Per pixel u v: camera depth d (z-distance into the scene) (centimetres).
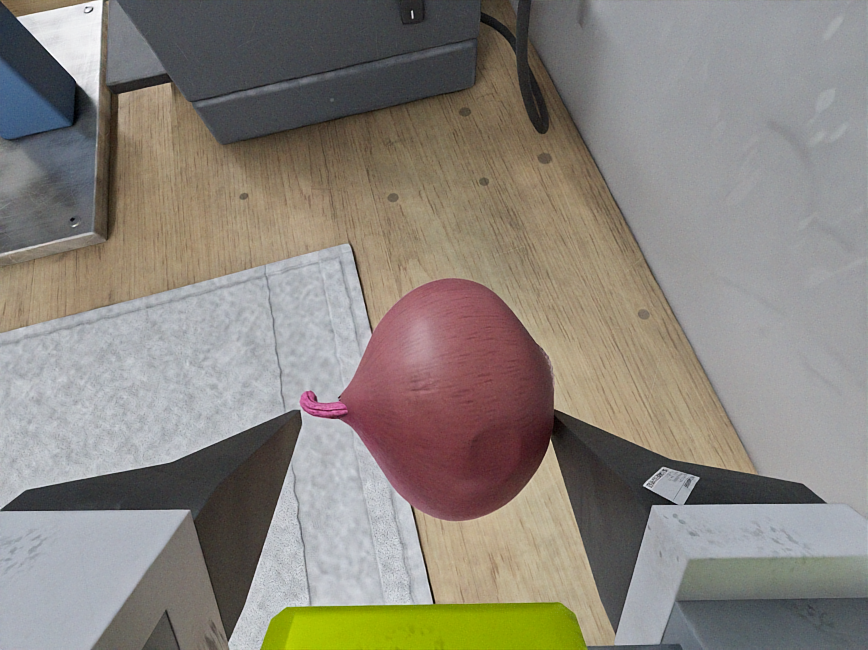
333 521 24.2
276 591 23.1
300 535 24.0
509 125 34.9
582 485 10.5
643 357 27.3
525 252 30.5
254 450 9.8
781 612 6.5
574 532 23.8
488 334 11.1
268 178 33.9
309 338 28.4
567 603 22.5
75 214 31.6
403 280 30.0
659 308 28.5
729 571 6.5
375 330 12.5
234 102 31.1
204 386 27.5
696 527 6.9
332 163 34.2
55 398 27.6
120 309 29.8
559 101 35.7
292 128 34.6
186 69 28.1
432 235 31.3
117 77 31.7
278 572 23.4
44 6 46.7
